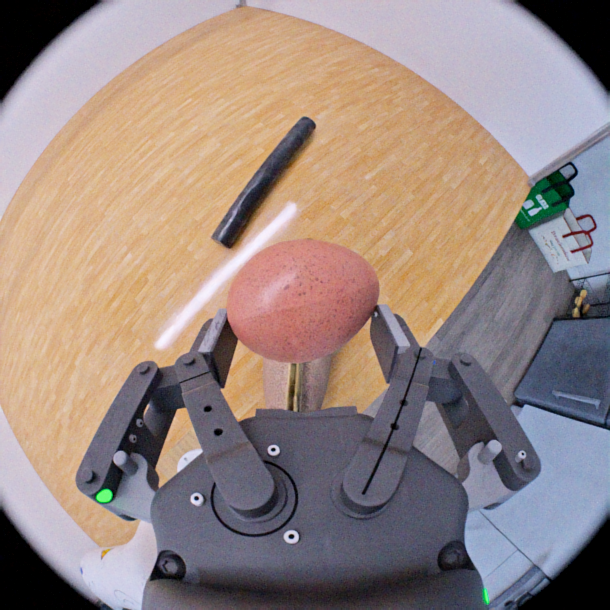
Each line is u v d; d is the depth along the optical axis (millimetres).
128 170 441
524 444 51
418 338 429
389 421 62
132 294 422
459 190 454
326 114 459
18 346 400
